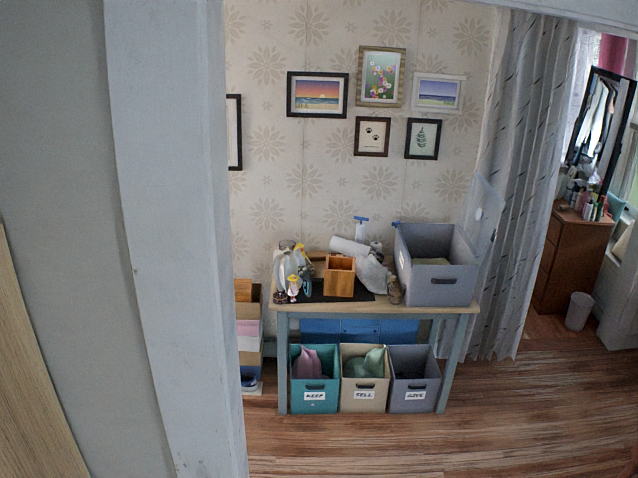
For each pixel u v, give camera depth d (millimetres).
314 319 2864
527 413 2619
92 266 644
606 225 3146
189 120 538
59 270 646
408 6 2130
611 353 3079
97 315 682
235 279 2730
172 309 656
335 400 2578
